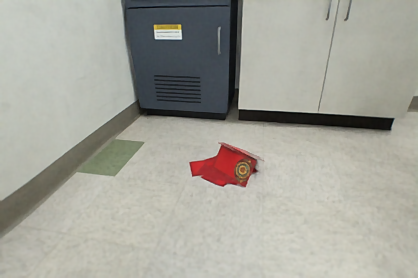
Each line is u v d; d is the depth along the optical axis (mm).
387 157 1129
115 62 1313
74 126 1052
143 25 1321
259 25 1200
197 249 719
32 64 826
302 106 1339
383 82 1204
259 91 1347
